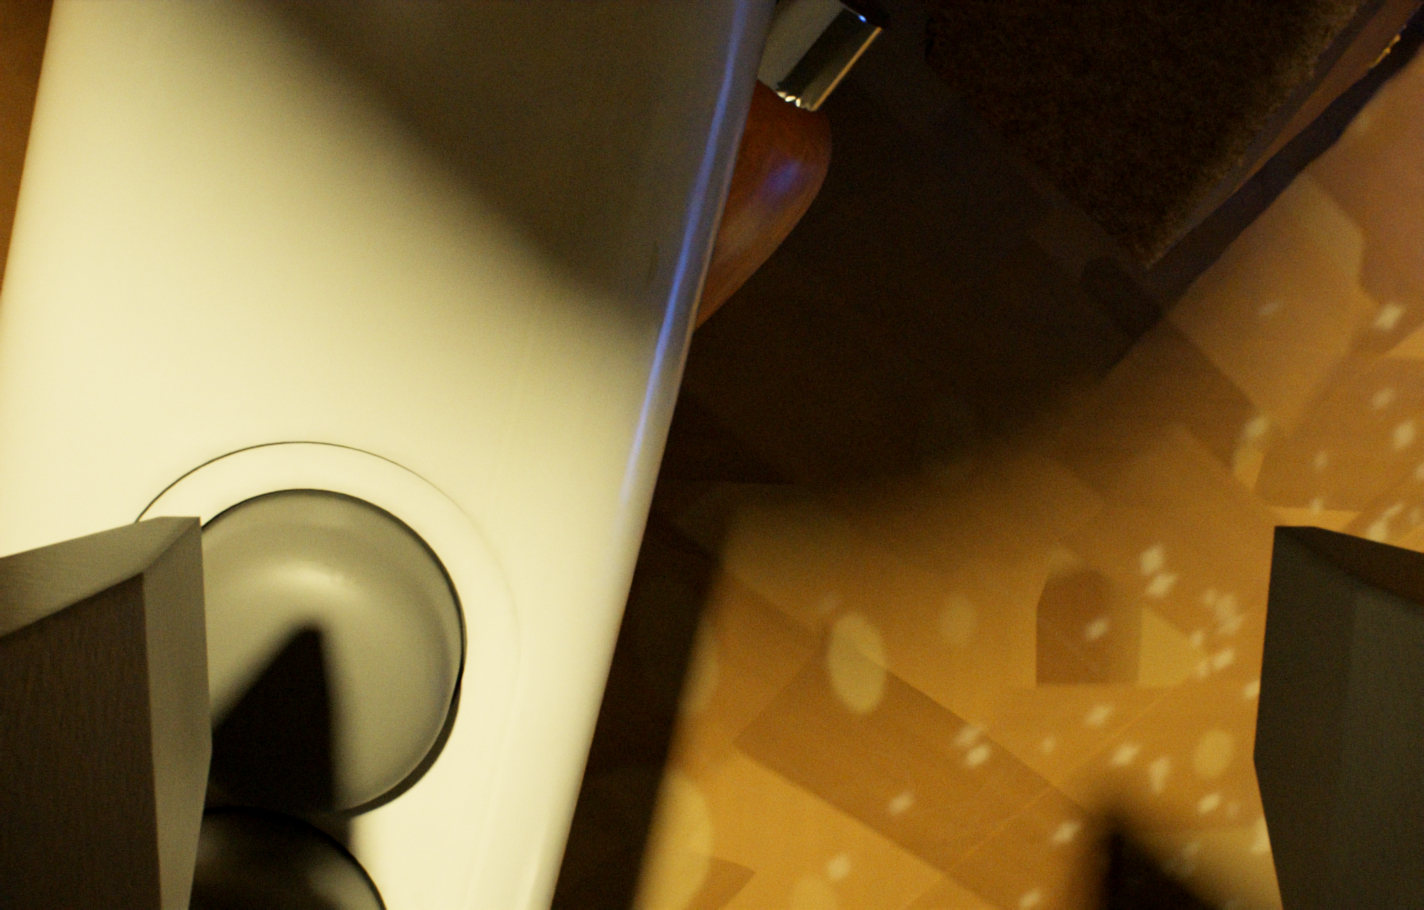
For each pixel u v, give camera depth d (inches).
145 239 6.78
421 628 6.80
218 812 7.20
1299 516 11.07
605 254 6.75
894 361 9.86
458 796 7.16
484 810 7.17
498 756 7.13
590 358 6.83
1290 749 5.19
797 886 11.08
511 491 6.91
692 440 9.70
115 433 6.91
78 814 4.49
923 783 11.05
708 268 6.97
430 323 6.81
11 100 8.08
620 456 6.95
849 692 10.63
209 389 6.87
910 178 9.46
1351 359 10.72
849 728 10.73
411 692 6.81
